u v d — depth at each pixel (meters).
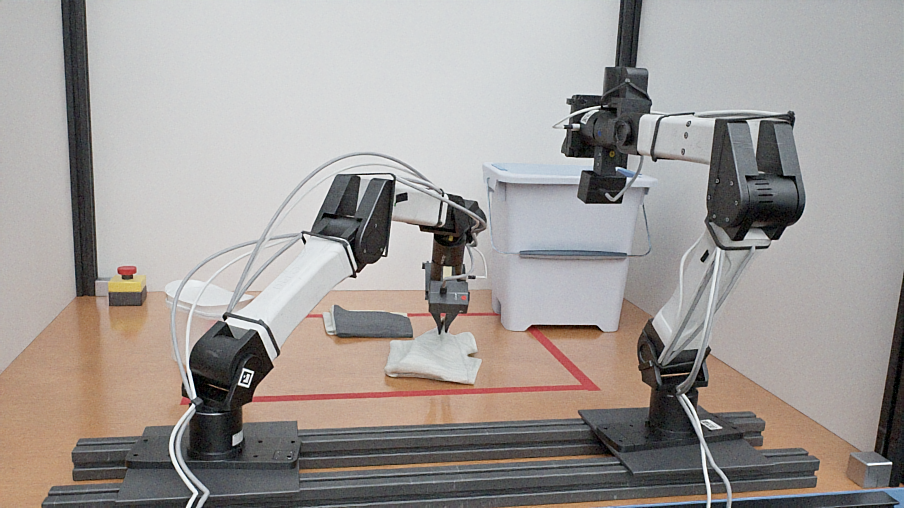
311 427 1.179
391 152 1.918
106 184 1.805
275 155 1.866
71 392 1.266
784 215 0.910
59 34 1.664
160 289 1.877
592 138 1.237
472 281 2.028
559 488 0.995
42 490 0.968
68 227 1.739
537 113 1.970
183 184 1.838
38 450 1.068
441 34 1.884
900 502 1.084
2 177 1.333
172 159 1.822
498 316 1.804
